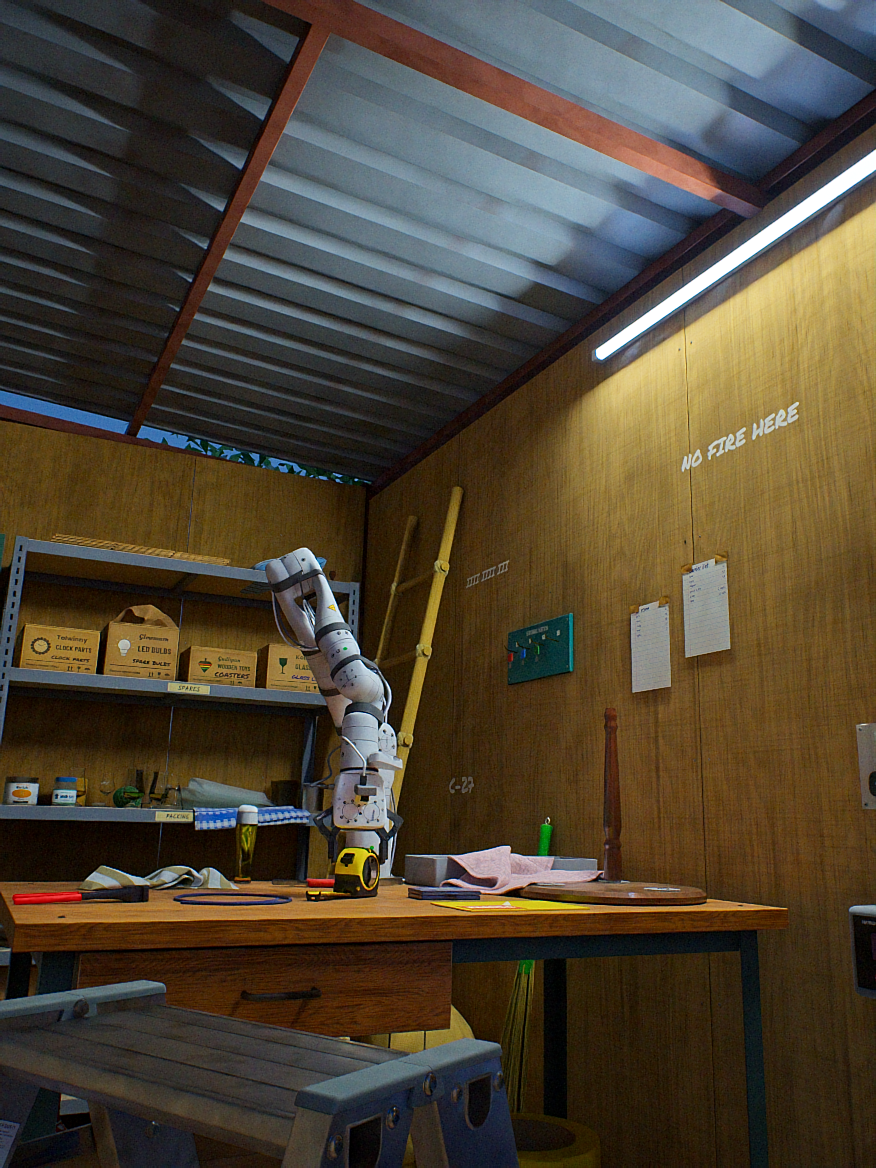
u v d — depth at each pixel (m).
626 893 1.718
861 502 1.804
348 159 2.250
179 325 2.978
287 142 2.212
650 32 1.879
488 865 2.025
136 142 2.253
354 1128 0.630
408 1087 0.645
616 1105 2.212
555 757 2.628
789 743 1.886
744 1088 1.875
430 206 2.392
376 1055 0.772
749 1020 1.706
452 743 3.201
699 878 2.063
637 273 2.593
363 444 3.865
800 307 2.012
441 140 2.165
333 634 1.922
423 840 3.301
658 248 2.480
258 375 3.355
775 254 2.101
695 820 2.098
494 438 3.210
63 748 3.479
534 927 1.515
